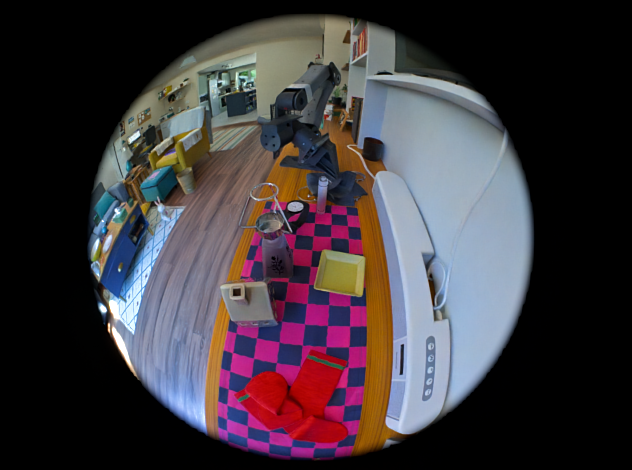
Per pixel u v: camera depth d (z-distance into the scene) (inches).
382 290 12.73
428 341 7.51
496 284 4.86
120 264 31.06
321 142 16.02
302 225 16.67
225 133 125.22
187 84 89.39
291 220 17.04
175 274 43.07
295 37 69.15
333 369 8.97
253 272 13.46
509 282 3.74
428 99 9.97
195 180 75.78
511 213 3.93
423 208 14.56
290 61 94.85
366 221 17.30
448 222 10.58
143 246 48.12
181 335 31.80
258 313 9.06
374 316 11.44
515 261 3.50
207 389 6.98
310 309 11.80
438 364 6.33
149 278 40.47
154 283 39.77
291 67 100.43
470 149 6.80
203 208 61.71
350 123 38.33
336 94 48.39
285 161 23.86
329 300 12.25
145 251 46.80
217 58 77.94
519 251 3.22
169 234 52.94
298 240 15.56
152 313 33.27
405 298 9.68
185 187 65.12
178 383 21.86
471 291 7.08
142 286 37.67
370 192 20.44
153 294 37.31
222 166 83.10
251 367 8.84
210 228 55.19
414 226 13.37
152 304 35.12
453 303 8.70
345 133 34.77
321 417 6.50
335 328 10.93
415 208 14.88
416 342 7.63
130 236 42.93
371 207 18.68
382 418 5.95
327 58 42.90
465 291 7.70
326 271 13.50
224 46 56.56
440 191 11.56
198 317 36.12
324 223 16.90
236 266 13.74
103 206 35.74
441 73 5.49
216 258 47.91
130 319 28.47
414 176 16.12
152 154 59.73
